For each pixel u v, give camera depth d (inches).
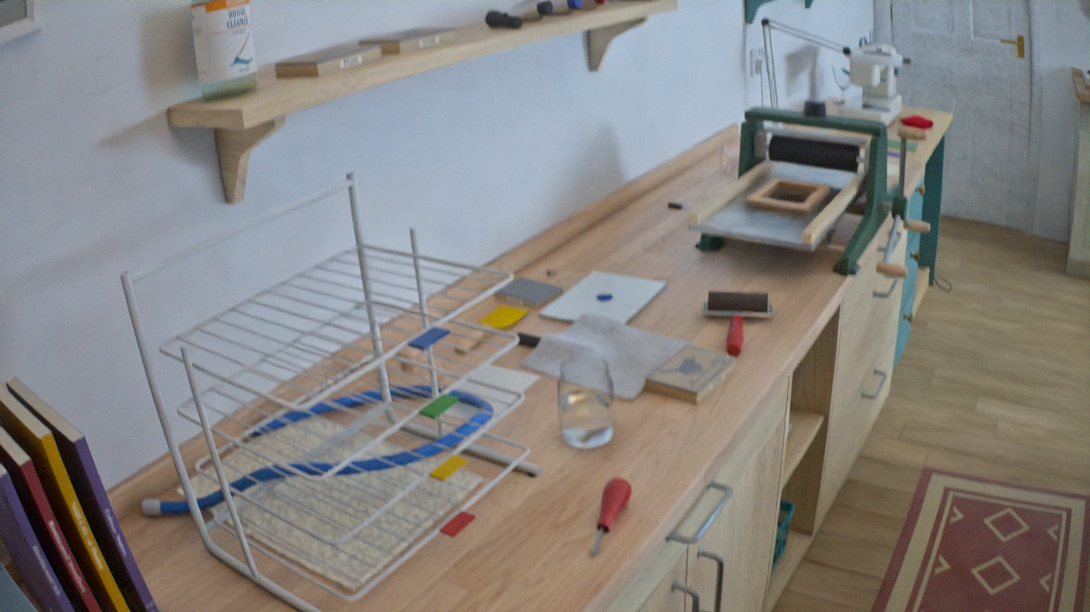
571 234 71.43
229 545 37.45
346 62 42.23
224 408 45.34
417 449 39.93
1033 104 141.97
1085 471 82.38
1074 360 106.10
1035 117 142.66
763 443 54.73
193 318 42.64
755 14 97.06
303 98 37.98
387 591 34.60
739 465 51.19
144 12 36.13
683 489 39.96
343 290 51.89
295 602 33.35
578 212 72.54
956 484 85.50
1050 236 149.42
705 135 92.93
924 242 131.94
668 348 52.71
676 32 83.12
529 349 54.13
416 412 33.07
